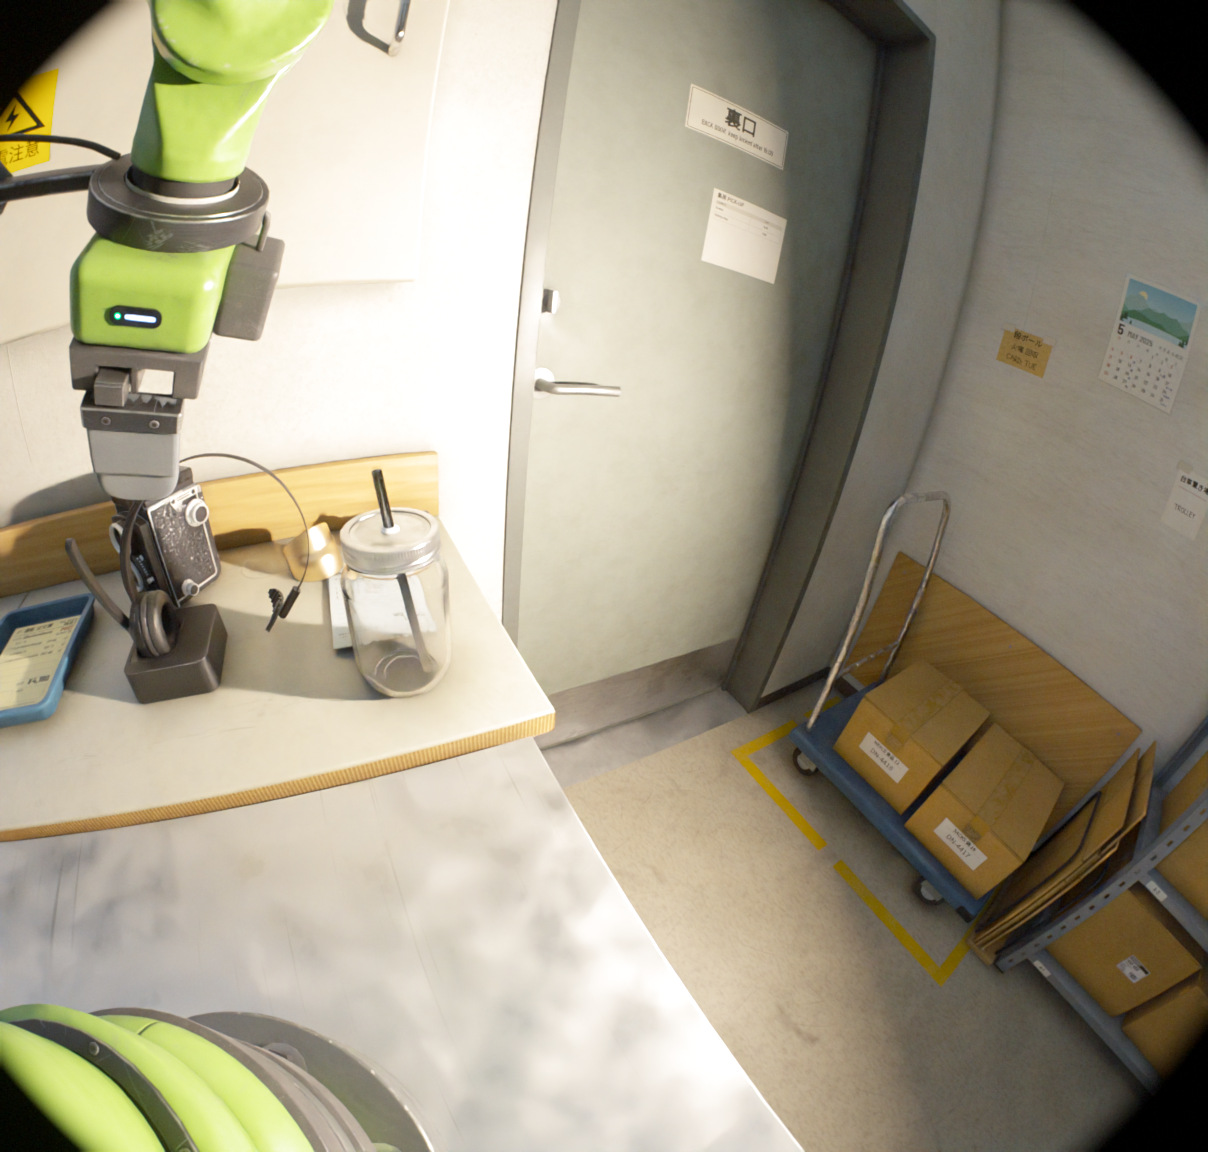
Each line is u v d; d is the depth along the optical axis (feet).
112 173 0.266
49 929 0.506
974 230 2.989
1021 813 2.837
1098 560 2.859
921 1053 2.189
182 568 1.389
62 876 0.613
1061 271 2.506
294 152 0.916
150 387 1.352
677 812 4.121
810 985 2.787
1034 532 3.370
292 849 0.879
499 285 1.852
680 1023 0.698
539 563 3.332
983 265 3.113
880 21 1.739
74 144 0.221
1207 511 1.921
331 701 1.224
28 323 0.725
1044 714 3.398
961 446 3.861
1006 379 3.291
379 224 1.164
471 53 1.202
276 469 1.805
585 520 3.325
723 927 3.219
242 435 1.657
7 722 0.798
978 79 2.038
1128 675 2.667
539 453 2.887
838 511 4.023
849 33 1.915
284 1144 0.220
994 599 3.822
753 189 2.479
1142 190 1.566
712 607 4.584
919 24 1.609
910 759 3.459
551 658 3.888
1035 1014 2.200
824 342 3.479
